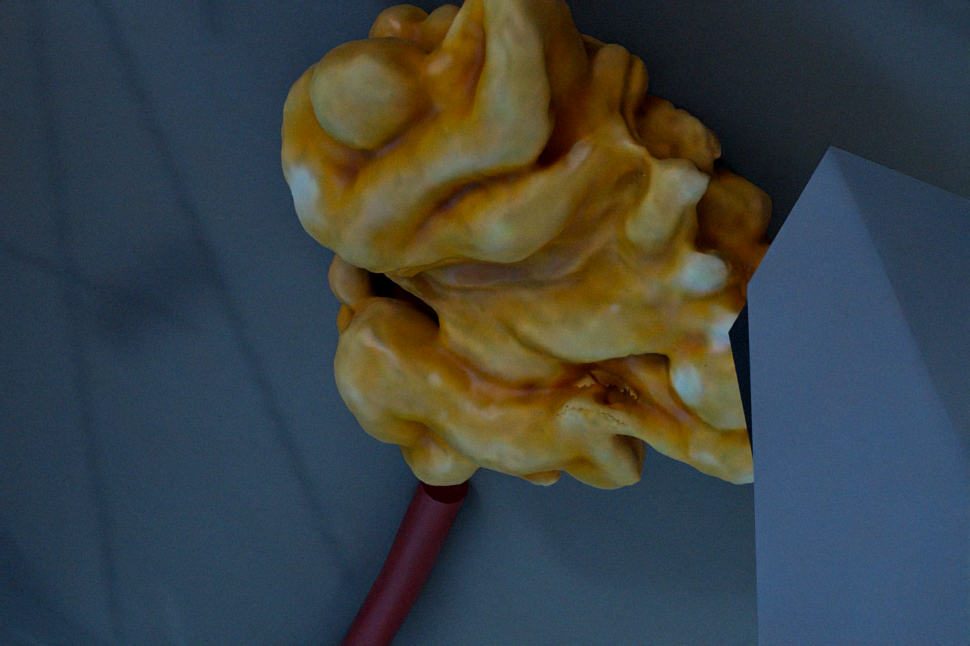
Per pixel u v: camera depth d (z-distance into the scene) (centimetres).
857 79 9.2
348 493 13.0
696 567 12.0
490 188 9.2
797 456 5.2
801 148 9.6
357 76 9.0
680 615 12.3
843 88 9.2
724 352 9.2
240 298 12.1
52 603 15.7
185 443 13.4
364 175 9.4
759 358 5.8
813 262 5.7
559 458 9.9
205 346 12.6
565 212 9.1
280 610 14.3
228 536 13.9
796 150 9.6
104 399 13.5
